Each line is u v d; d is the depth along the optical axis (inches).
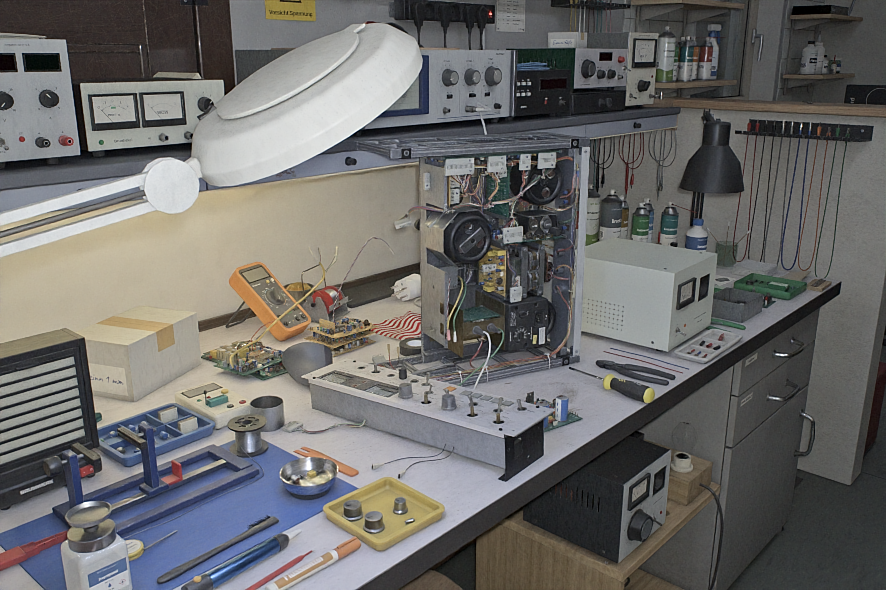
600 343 68.76
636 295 66.23
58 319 62.32
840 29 179.80
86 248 62.87
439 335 59.92
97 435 47.42
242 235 73.45
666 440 79.98
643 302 65.96
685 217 114.81
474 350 65.56
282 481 44.31
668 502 73.88
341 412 54.15
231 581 37.68
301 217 78.12
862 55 177.99
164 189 25.10
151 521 42.02
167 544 40.31
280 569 38.17
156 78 55.42
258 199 73.98
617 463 65.56
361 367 57.09
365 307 78.44
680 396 60.83
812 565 90.68
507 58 71.30
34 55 42.64
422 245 60.44
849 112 96.73
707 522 78.88
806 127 101.18
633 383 57.52
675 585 82.89
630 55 87.91
